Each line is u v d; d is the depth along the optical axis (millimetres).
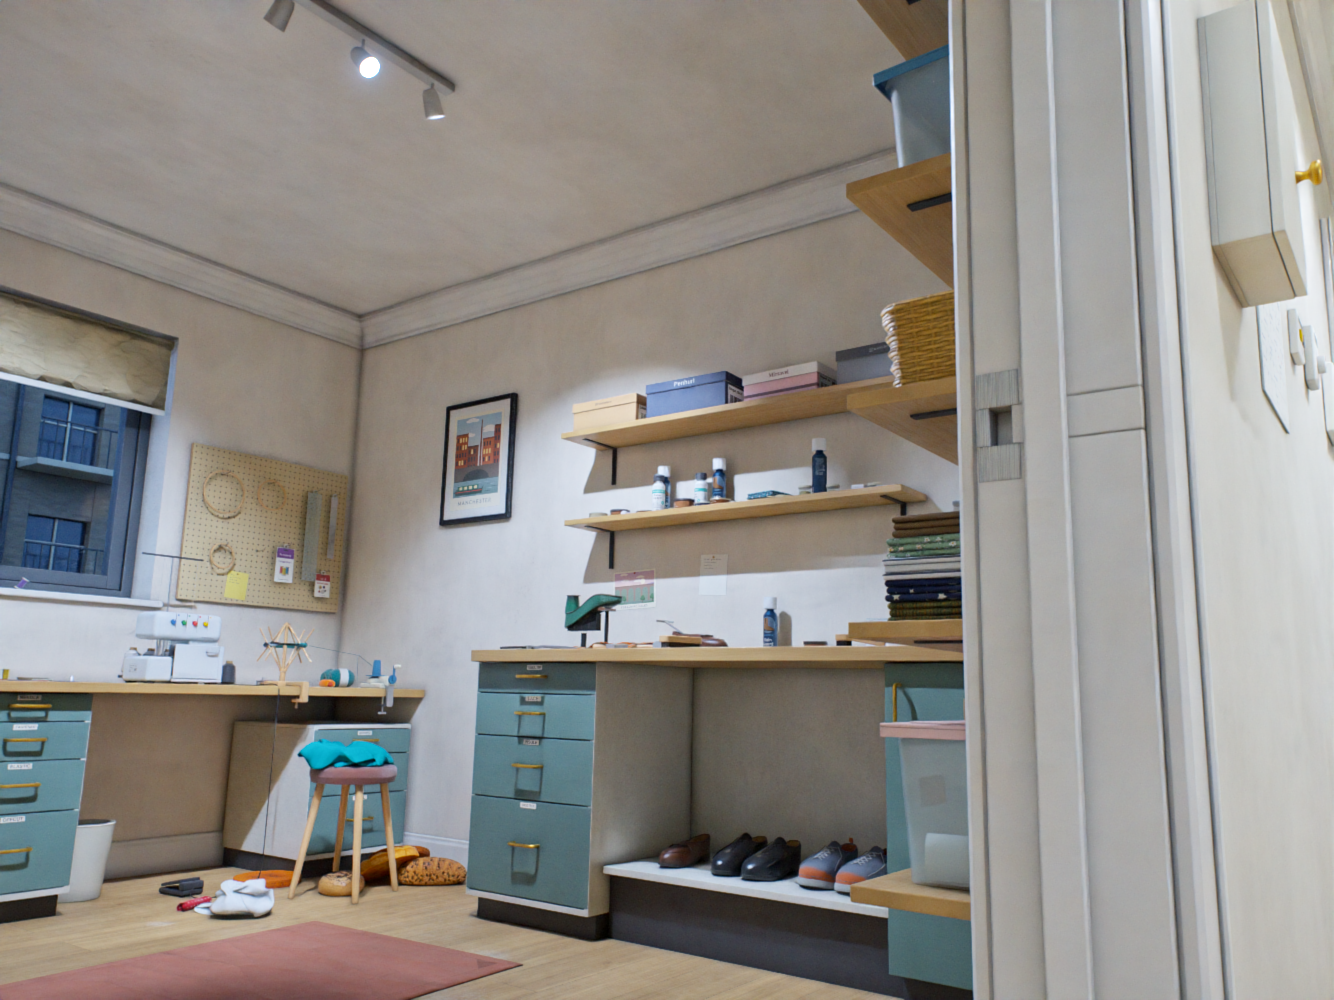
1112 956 807
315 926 3313
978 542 928
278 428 4884
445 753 4494
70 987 2610
